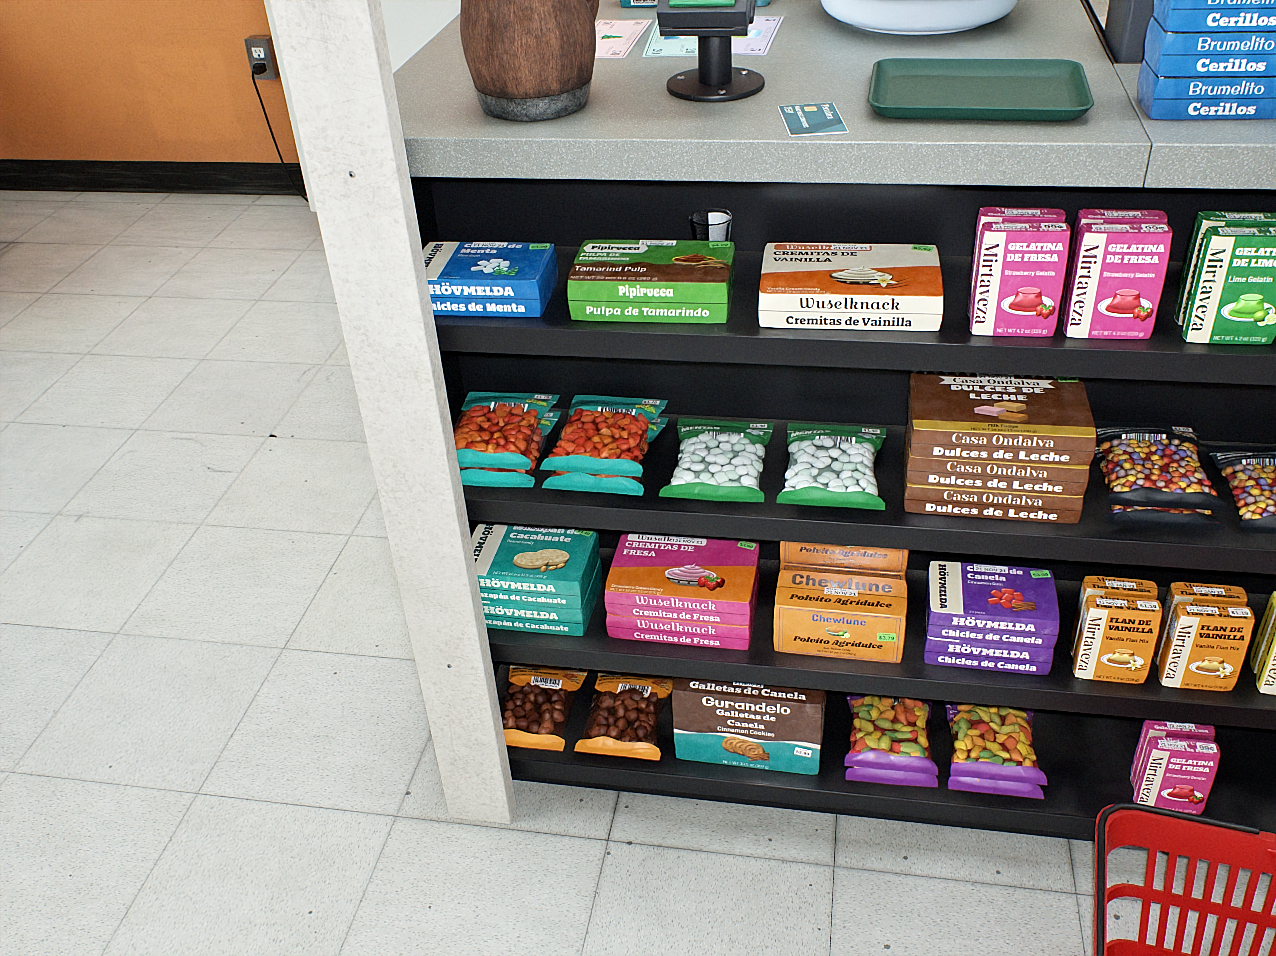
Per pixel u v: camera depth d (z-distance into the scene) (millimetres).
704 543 1545
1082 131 1048
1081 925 1474
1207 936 1452
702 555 1524
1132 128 1048
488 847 1618
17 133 3692
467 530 1378
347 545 2186
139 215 3570
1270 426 1387
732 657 1482
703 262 1247
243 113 3518
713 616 1468
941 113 1080
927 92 1145
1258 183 1019
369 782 1723
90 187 3753
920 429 1262
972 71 1183
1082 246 1115
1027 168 1046
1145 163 1026
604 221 1387
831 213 1332
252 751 1784
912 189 1300
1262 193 1237
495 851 1612
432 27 2853
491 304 1265
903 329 1199
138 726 1839
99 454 2487
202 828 1671
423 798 1693
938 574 1457
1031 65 1173
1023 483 1277
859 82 1194
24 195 3762
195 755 1784
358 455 2431
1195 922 1469
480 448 1398
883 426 1475
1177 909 1485
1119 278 1127
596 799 1675
